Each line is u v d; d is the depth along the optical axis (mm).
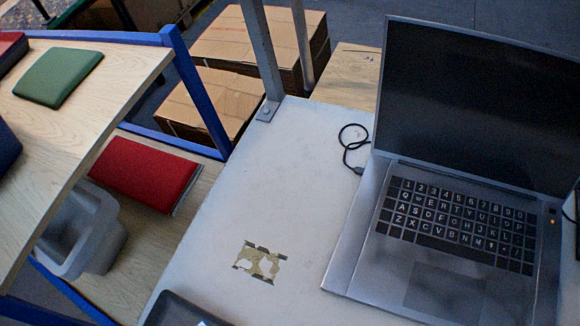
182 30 2273
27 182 412
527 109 346
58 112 492
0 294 321
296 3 679
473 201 431
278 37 1336
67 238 758
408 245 416
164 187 775
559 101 320
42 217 371
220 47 1363
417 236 419
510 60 324
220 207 512
